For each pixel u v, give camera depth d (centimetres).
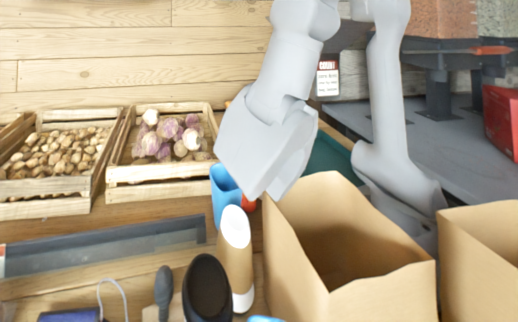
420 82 89.2
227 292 21.3
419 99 87.7
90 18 69.3
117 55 69.9
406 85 87.9
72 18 68.4
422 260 21.1
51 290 28.0
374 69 35.3
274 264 25.5
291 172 22.3
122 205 40.0
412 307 19.4
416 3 58.5
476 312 21.7
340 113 75.6
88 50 68.5
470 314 22.1
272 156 19.0
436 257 30.3
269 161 18.8
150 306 25.3
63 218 37.5
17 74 65.2
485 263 21.2
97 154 50.2
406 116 73.8
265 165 18.8
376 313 18.6
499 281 20.4
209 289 21.7
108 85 69.0
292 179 21.9
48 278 29.2
